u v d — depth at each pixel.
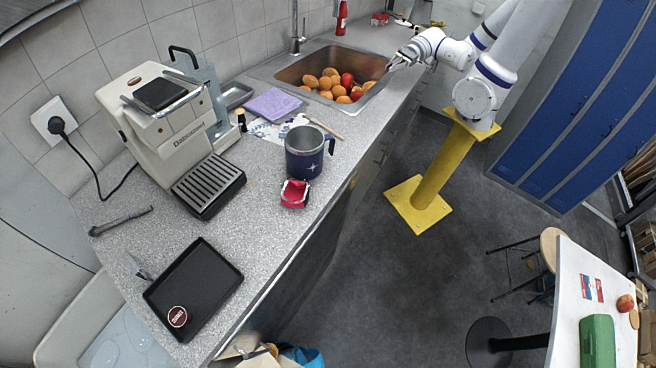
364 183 1.190
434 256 1.366
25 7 0.158
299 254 0.514
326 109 0.715
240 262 0.415
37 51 0.252
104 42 0.383
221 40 0.688
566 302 0.503
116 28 0.390
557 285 0.553
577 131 1.094
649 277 0.968
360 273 1.290
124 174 0.519
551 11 0.396
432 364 0.977
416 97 1.538
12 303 0.312
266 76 0.827
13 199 0.306
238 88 0.767
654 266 0.860
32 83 0.272
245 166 0.557
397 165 1.819
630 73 0.651
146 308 0.338
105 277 0.588
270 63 0.898
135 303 0.340
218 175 0.489
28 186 0.340
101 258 0.379
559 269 0.581
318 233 0.583
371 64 1.041
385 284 1.254
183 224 0.452
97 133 0.474
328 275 1.275
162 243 0.421
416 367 0.972
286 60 0.920
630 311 0.426
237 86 0.766
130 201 0.472
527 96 1.415
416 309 1.166
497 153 1.671
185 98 0.281
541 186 1.513
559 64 0.991
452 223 1.518
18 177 0.309
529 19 0.450
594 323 0.391
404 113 1.324
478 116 0.731
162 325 0.326
